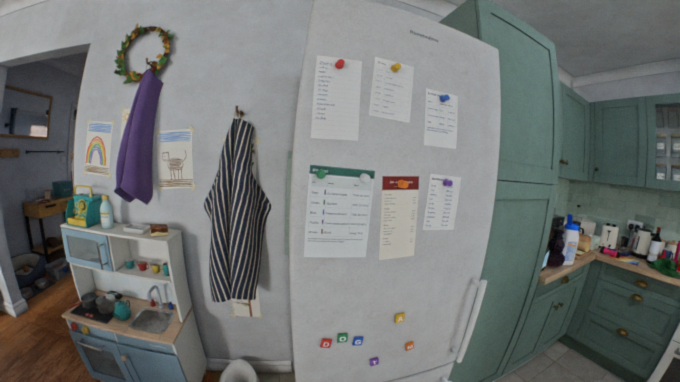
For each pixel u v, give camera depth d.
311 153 0.496
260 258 1.064
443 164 0.595
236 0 0.951
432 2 1.248
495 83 0.633
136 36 0.784
